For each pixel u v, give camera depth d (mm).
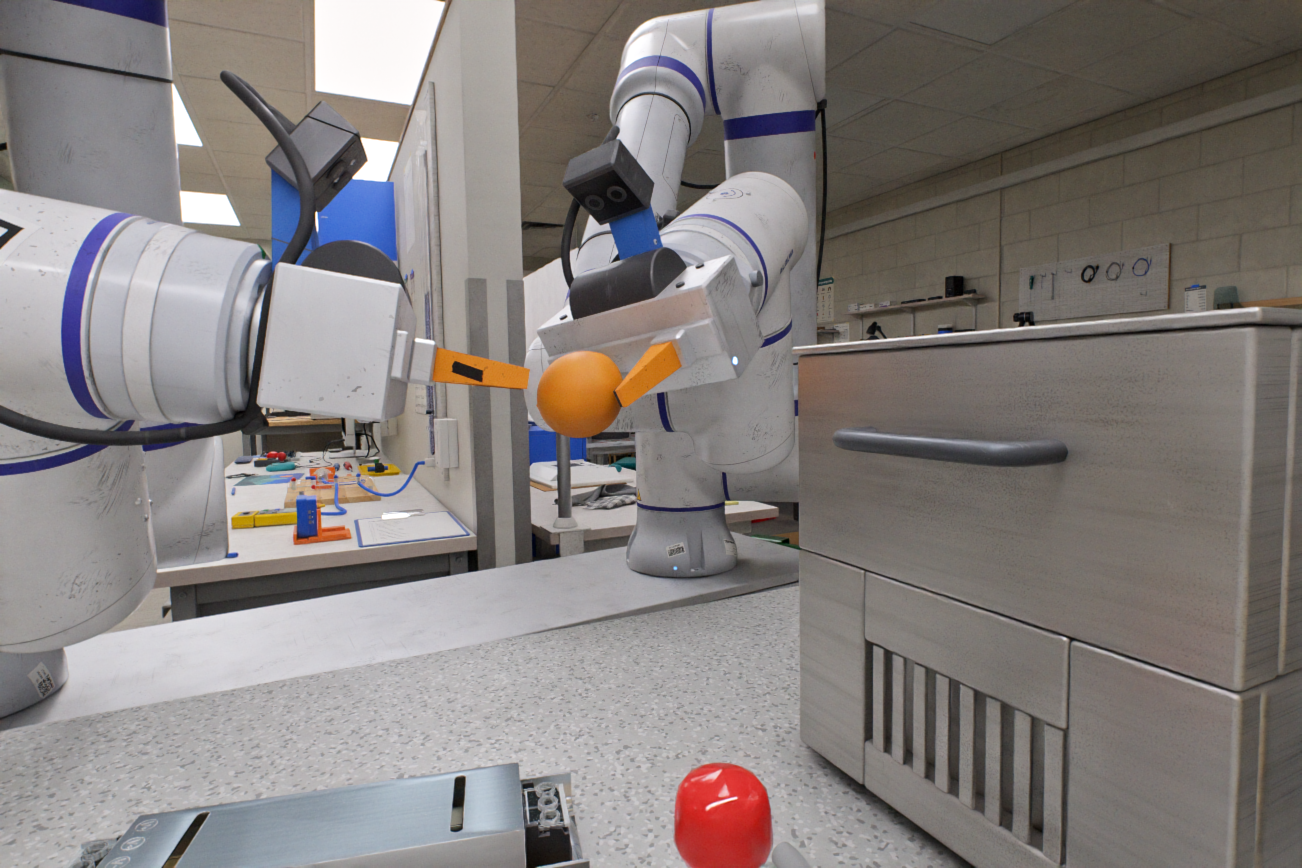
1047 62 3519
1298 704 189
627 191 429
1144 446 193
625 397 376
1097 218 4355
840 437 268
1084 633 211
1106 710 206
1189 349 182
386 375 306
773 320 564
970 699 249
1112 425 200
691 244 468
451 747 358
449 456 1655
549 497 2109
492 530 1512
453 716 392
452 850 243
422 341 340
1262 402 172
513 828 251
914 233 5678
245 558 1337
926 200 5491
